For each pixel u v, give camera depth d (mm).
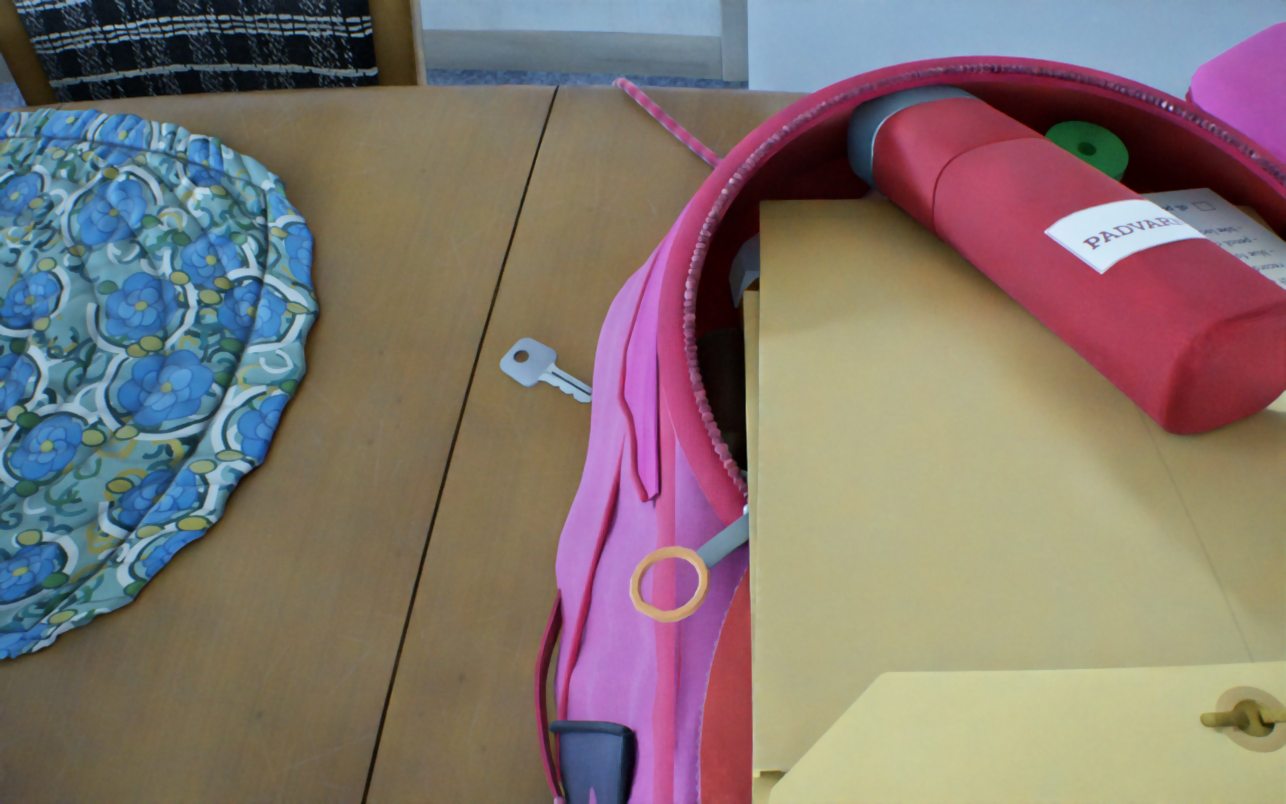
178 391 446
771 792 190
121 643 386
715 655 261
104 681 377
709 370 389
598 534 342
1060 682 204
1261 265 347
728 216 437
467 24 1629
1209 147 381
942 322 328
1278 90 398
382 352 453
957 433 279
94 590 392
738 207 439
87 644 386
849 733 200
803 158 443
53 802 350
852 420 287
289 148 537
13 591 395
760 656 219
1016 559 237
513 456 418
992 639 217
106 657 383
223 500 412
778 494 263
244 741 361
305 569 398
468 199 500
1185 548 234
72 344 469
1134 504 249
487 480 413
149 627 389
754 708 208
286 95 564
